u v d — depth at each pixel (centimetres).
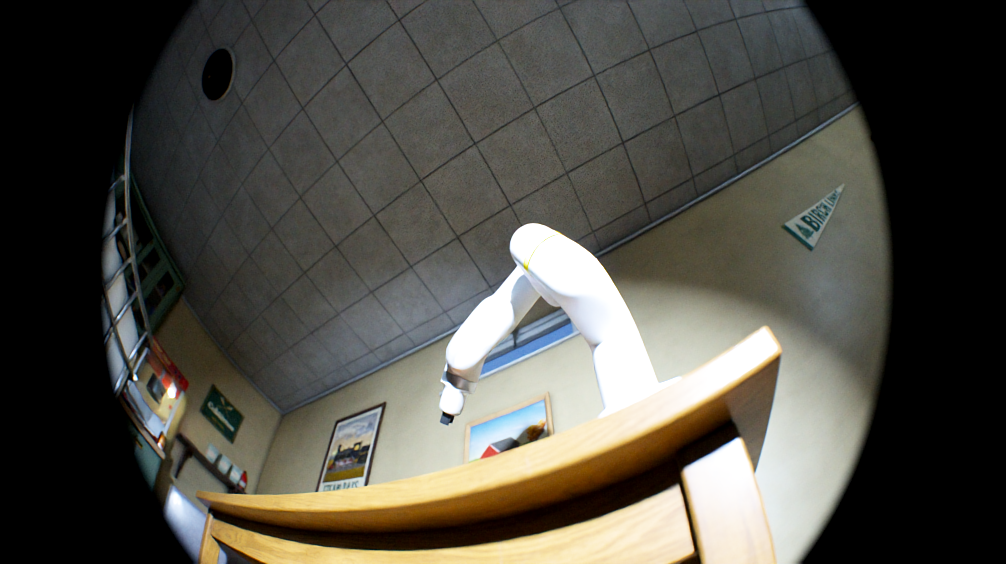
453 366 67.3
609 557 21.6
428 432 159.6
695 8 113.4
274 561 36.7
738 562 13.6
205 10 95.1
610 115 147.0
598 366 45.9
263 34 117.1
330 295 199.5
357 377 234.3
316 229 176.7
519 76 139.4
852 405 51.4
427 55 133.7
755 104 134.5
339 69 133.9
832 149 114.8
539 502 27.8
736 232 134.9
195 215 167.0
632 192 166.3
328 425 213.2
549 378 144.5
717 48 122.7
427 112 147.5
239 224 172.9
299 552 36.8
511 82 140.9
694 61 128.7
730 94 134.4
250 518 46.3
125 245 125.9
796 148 138.5
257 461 218.1
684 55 127.9
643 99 141.9
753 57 120.4
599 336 49.0
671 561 18.3
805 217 109.3
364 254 185.1
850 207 89.0
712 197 161.2
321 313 206.9
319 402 244.9
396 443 165.3
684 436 23.0
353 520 33.2
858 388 52.1
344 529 36.1
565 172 162.2
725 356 22.2
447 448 145.7
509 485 25.8
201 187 157.4
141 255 142.3
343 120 147.2
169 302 166.4
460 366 67.1
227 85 124.9
